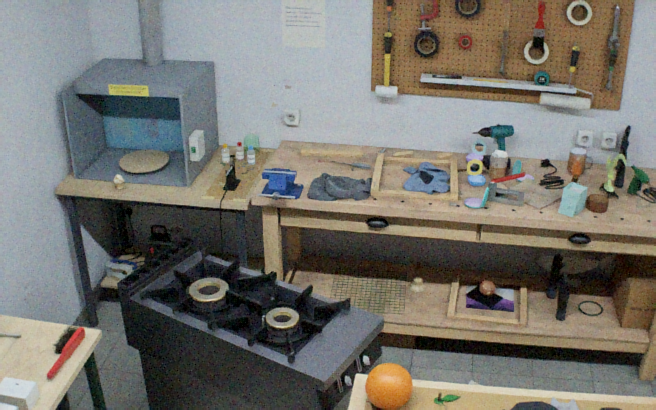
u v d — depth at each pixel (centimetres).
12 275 330.1
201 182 364.6
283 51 372.8
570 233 328.9
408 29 354.3
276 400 258.5
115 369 371.9
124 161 378.3
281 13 363.7
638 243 325.0
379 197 339.6
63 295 380.8
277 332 266.5
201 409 286.1
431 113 374.5
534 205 330.3
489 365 373.7
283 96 384.1
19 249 334.9
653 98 349.4
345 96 378.3
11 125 319.9
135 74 364.0
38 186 348.2
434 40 348.8
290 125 391.0
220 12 368.6
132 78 358.9
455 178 347.7
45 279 361.0
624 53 340.0
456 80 351.8
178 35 378.1
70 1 360.2
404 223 341.3
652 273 356.4
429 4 346.9
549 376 364.7
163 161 377.7
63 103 350.6
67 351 258.3
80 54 377.4
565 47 344.3
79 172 371.9
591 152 368.4
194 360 274.6
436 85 364.9
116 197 355.6
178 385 287.6
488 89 361.1
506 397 242.5
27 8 321.8
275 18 365.4
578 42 342.0
